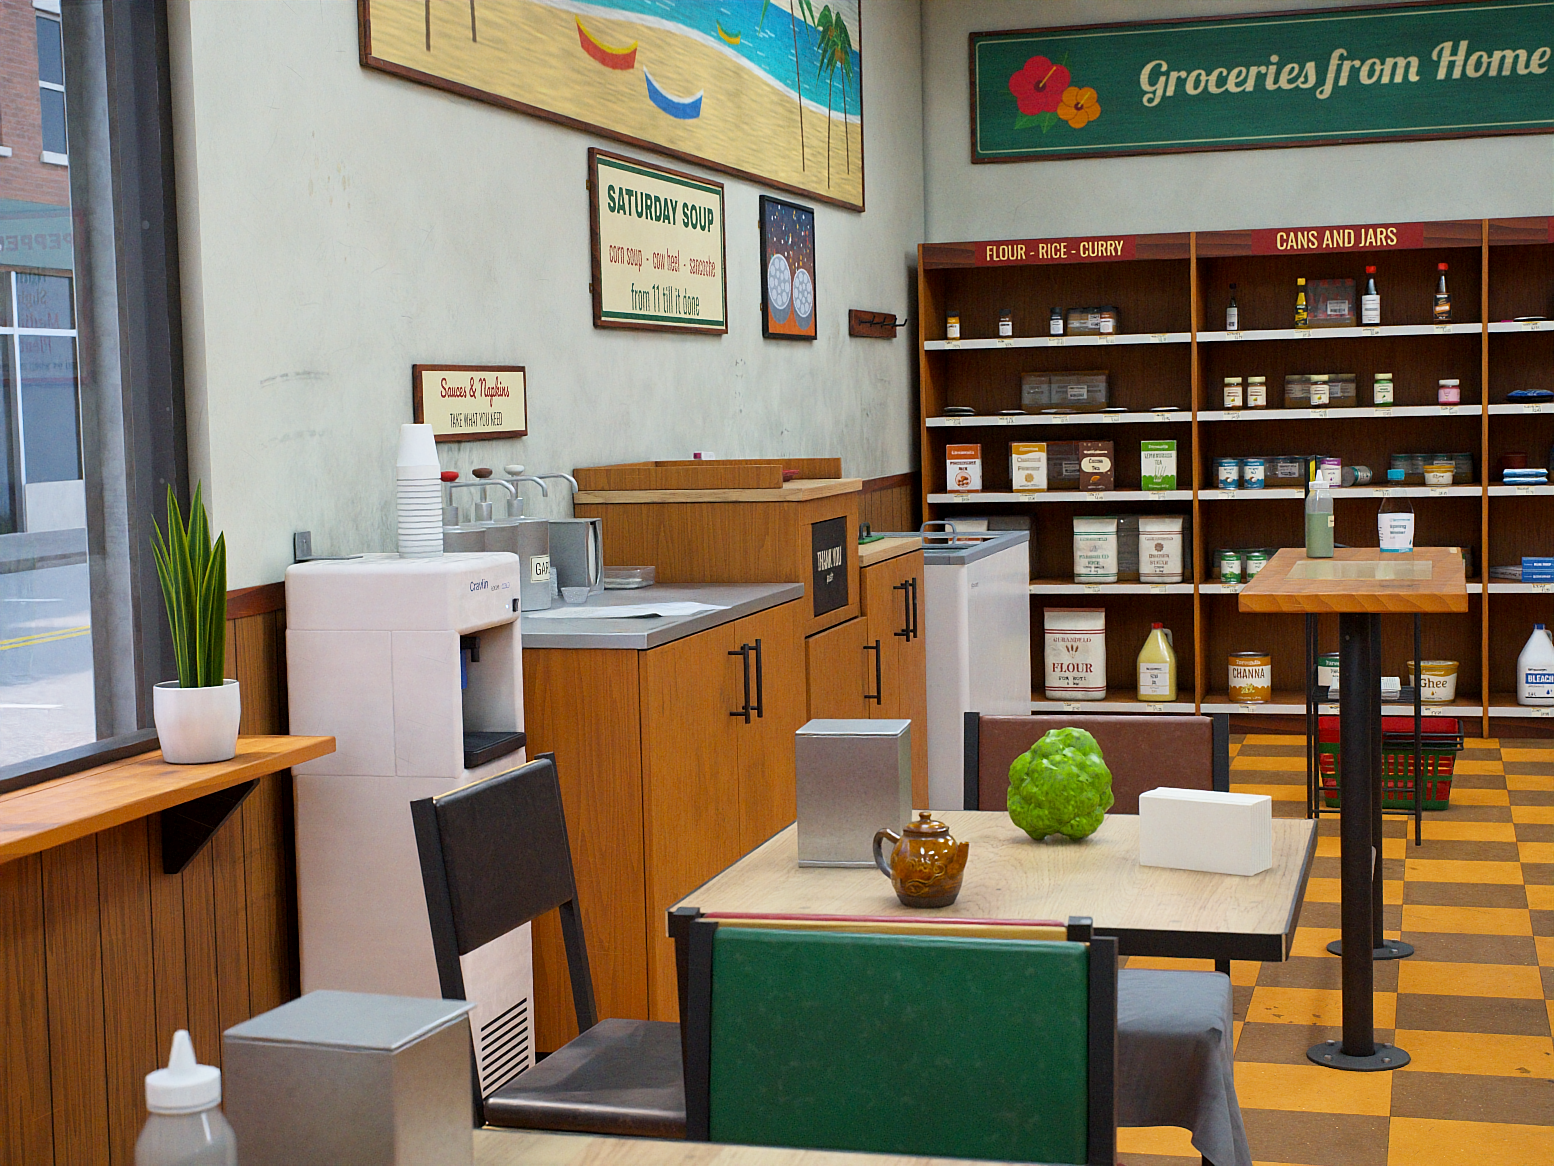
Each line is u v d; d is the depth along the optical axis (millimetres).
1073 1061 2139
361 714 4198
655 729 4517
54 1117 3601
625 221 6103
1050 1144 2140
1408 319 9276
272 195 4280
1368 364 9329
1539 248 9129
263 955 4237
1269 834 2895
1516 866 6570
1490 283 9186
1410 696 6987
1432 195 9227
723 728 4949
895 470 9215
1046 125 9587
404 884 4202
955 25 9666
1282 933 2551
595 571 5429
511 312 5382
